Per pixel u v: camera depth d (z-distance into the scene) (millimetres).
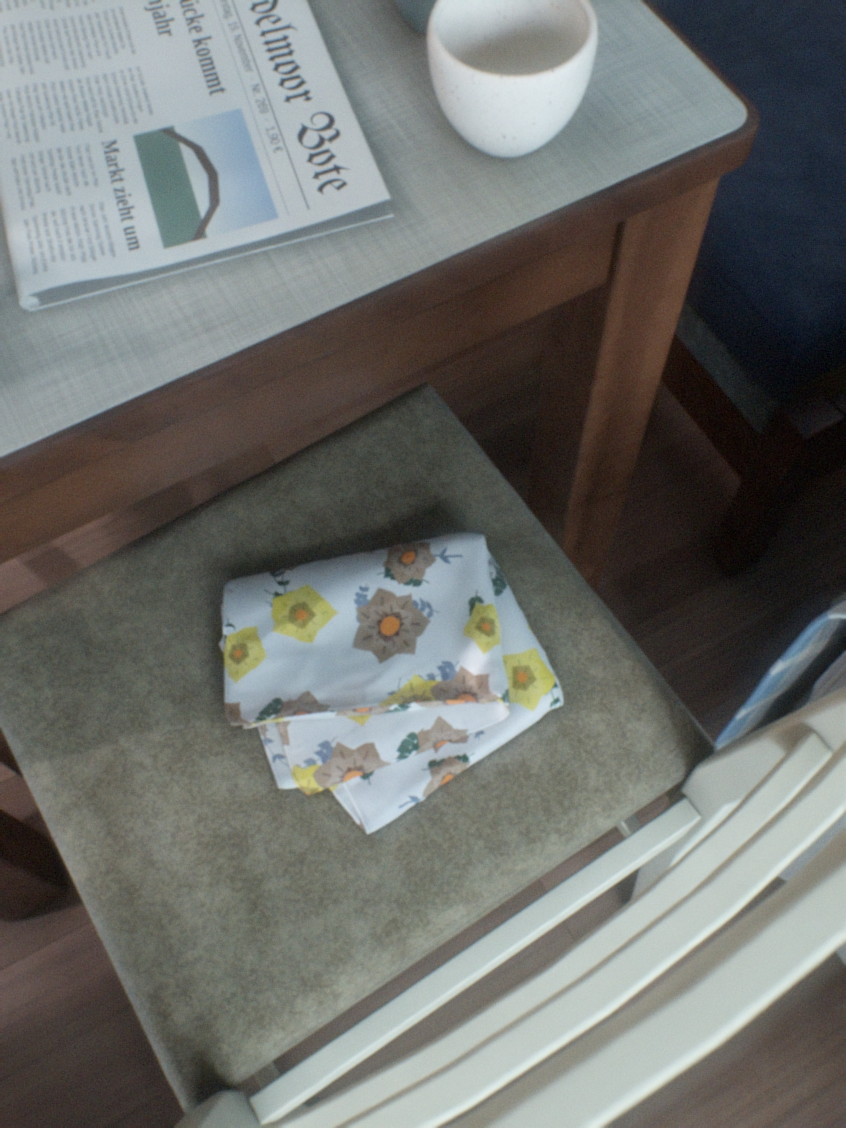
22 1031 1092
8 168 598
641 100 621
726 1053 1061
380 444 846
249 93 624
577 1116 255
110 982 1110
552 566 794
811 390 1028
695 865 502
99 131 614
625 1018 280
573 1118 255
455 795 719
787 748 569
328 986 669
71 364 549
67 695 761
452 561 763
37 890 1091
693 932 400
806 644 741
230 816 719
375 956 679
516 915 721
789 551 1306
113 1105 1059
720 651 1250
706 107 617
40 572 1326
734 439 1128
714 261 994
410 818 713
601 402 824
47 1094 1065
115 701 755
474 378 1435
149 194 590
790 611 1270
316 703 736
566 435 894
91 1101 1061
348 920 686
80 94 627
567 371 831
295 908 691
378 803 712
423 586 763
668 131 609
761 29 1095
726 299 999
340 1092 465
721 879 408
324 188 586
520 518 816
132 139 611
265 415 634
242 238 574
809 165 1002
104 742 744
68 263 564
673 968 1098
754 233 975
